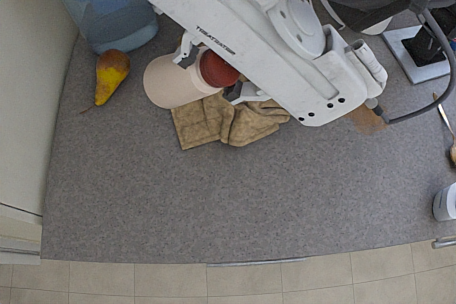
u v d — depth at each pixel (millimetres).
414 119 598
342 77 232
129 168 551
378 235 511
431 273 1308
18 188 475
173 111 588
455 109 611
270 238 510
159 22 680
